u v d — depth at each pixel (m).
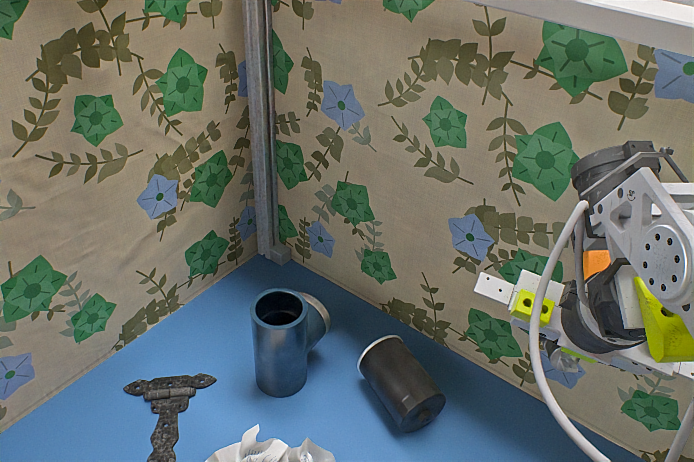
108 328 0.827
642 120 0.560
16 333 0.703
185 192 0.841
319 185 0.905
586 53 0.563
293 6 0.764
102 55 0.645
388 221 0.847
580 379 0.764
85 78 0.640
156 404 0.786
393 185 0.807
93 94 0.656
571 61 0.575
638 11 0.298
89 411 0.778
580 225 0.396
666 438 0.723
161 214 0.820
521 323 0.512
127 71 0.680
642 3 0.310
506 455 0.757
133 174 0.750
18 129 0.602
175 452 0.736
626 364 0.487
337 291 0.989
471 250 0.775
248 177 0.946
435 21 0.647
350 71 0.757
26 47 0.575
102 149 0.696
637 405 0.727
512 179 0.682
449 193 0.751
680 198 0.356
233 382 0.827
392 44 0.697
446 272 0.823
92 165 0.694
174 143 0.785
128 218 0.773
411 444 0.762
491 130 0.669
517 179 0.678
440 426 0.787
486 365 0.864
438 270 0.832
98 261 0.762
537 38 0.585
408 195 0.798
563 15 0.320
